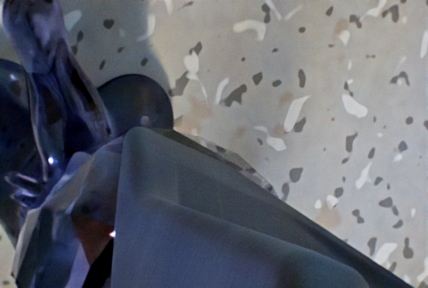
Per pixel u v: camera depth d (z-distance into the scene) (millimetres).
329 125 197
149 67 182
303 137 196
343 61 195
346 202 203
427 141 206
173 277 58
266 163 195
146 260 68
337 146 199
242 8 186
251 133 192
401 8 197
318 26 192
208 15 184
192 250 55
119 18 178
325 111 196
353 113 199
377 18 196
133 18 179
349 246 101
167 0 180
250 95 190
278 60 191
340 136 199
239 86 189
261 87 191
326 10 192
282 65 191
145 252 70
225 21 185
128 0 178
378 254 208
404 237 210
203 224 56
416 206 209
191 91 186
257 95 191
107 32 178
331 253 99
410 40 199
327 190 201
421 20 199
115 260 83
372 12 195
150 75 182
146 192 85
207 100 187
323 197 201
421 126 205
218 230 52
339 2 192
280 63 191
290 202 198
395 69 200
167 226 65
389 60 199
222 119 189
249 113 191
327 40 193
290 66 192
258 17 187
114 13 178
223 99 188
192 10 182
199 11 183
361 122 200
